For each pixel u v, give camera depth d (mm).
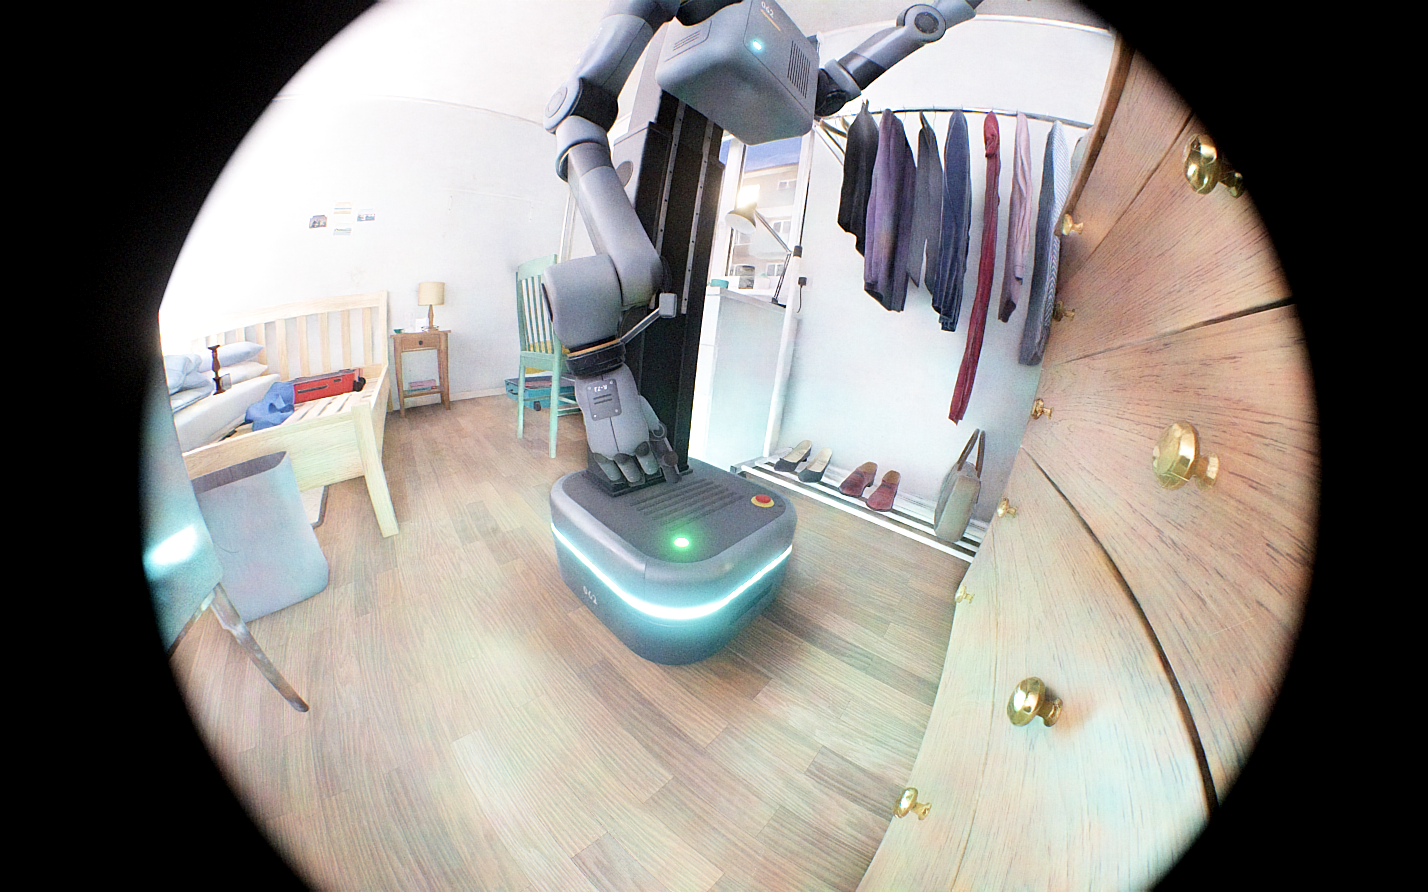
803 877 250
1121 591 116
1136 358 145
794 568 922
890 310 1117
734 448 1392
